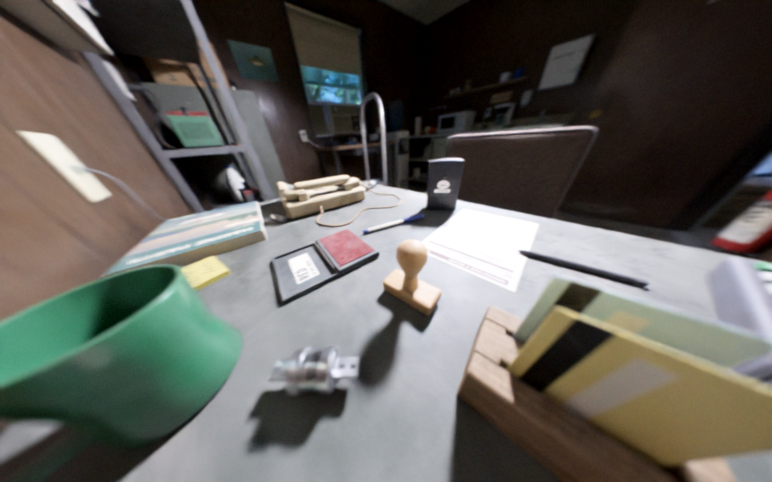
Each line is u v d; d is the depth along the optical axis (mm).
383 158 1292
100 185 346
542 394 88
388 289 193
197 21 672
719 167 1235
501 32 2115
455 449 98
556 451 79
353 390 125
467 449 98
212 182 1397
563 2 1729
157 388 101
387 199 505
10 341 91
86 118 423
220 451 104
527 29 1960
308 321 176
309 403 120
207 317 131
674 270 199
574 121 1970
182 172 1065
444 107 2924
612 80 1421
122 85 704
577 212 1870
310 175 2282
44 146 274
